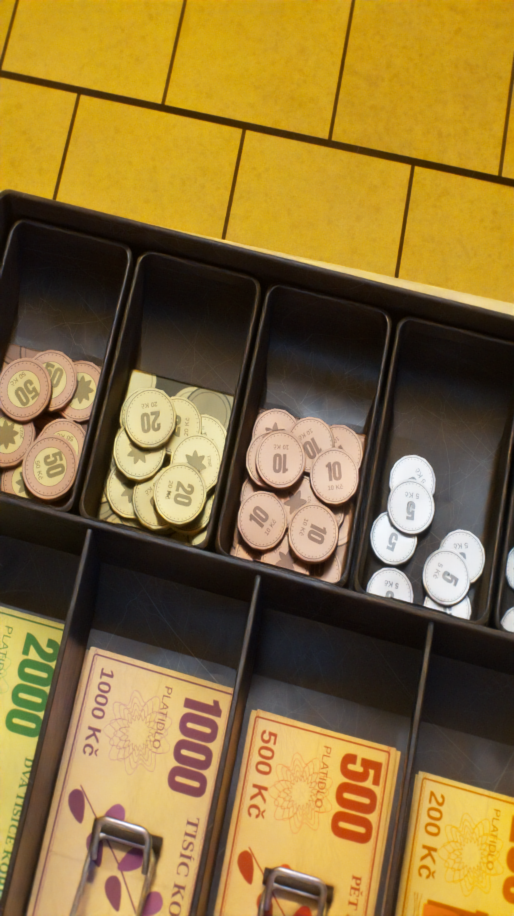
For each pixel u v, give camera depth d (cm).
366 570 77.1
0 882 72.4
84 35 198.4
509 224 188.6
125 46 197.8
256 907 71.9
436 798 73.3
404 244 187.8
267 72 196.2
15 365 79.5
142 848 72.4
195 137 193.2
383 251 187.6
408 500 77.8
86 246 79.9
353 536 73.8
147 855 71.2
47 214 79.4
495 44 197.3
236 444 75.4
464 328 77.7
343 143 192.7
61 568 76.8
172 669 76.0
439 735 74.8
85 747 74.5
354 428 79.7
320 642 75.5
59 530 74.6
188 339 81.1
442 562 76.7
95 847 71.5
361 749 74.3
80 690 75.4
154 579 76.1
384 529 77.5
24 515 74.3
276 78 195.9
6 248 79.1
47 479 77.4
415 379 79.8
